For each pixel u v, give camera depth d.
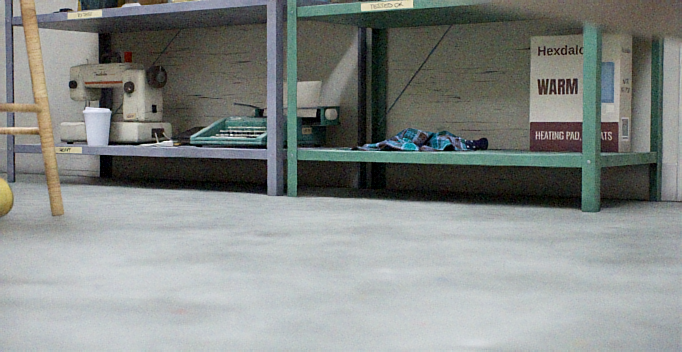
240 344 1.016
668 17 0.571
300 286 1.376
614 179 2.945
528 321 1.135
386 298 1.283
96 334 1.063
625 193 2.928
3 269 1.532
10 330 1.083
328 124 3.287
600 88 2.517
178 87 3.878
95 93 3.804
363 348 0.999
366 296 1.297
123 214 2.447
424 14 2.908
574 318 1.153
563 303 1.249
